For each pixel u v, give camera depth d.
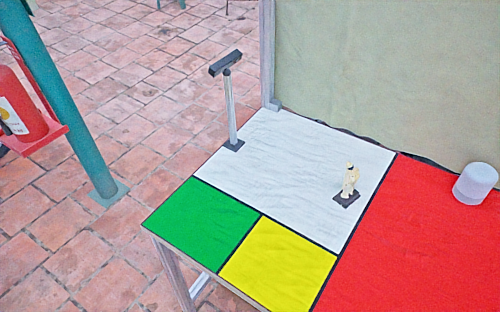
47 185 2.291
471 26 0.935
